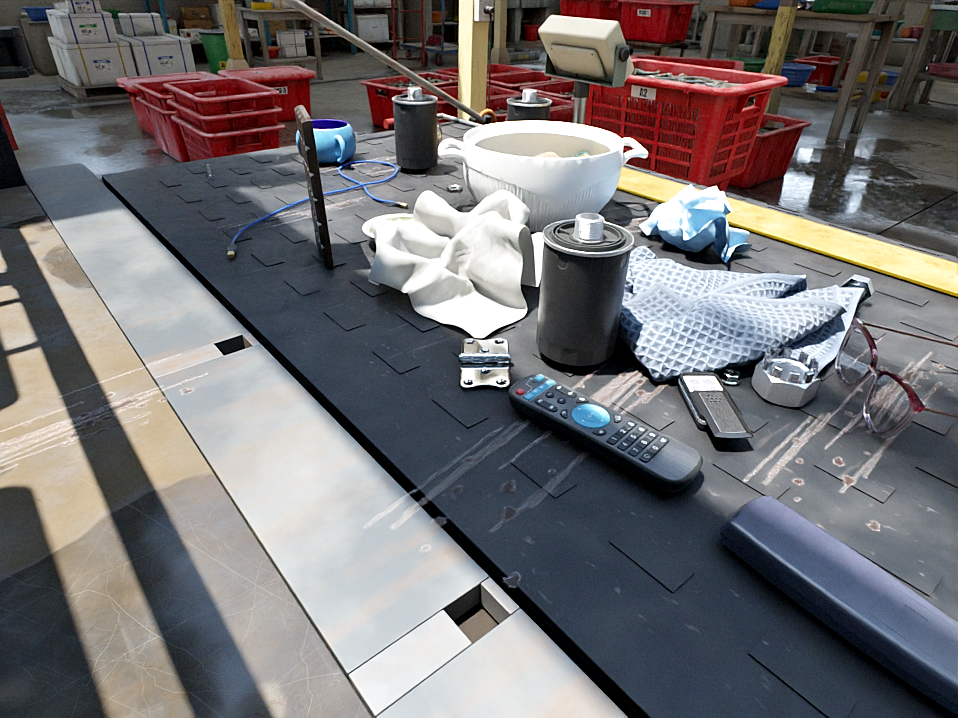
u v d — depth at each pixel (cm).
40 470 45.1
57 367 56.5
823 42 900.5
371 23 855.7
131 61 549.3
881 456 48.2
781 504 40.3
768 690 32.3
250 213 91.9
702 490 44.6
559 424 48.3
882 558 39.6
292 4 113.4
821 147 441.5
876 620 33.2
